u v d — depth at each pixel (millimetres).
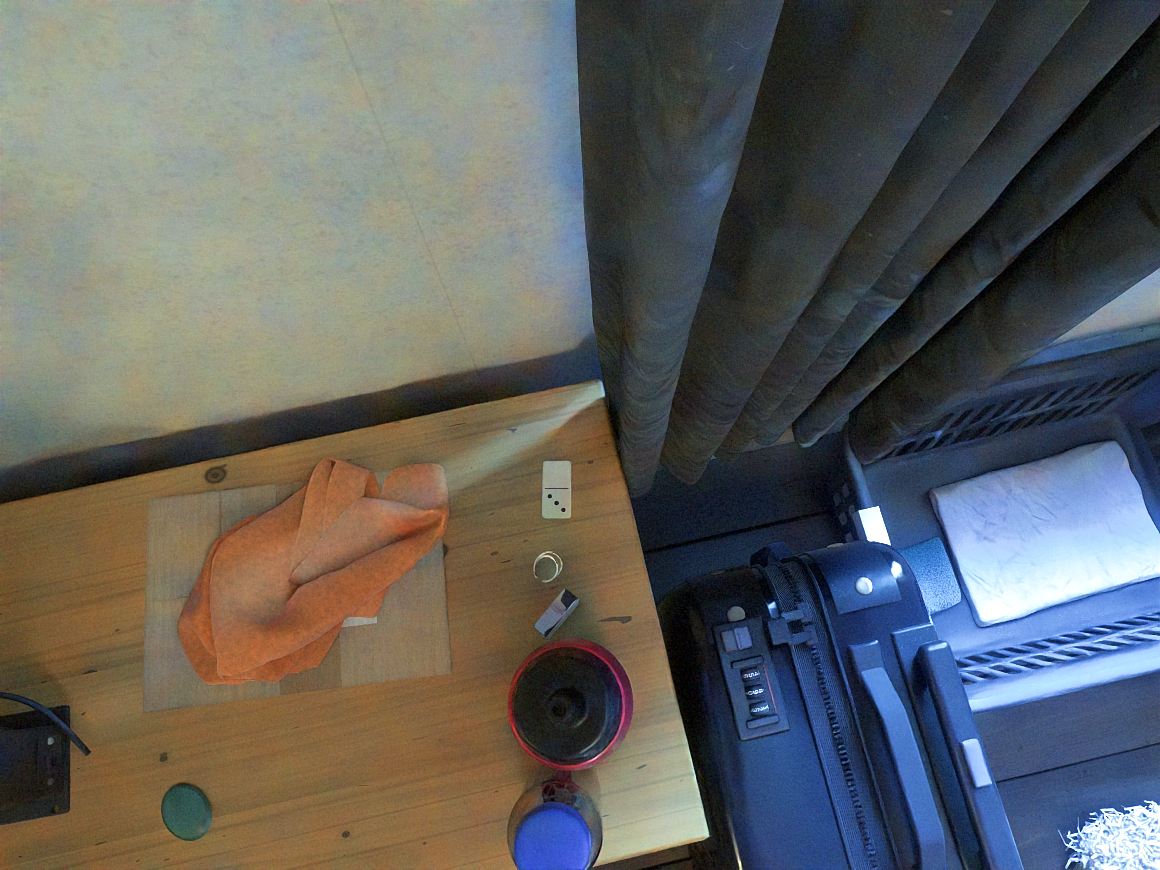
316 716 619
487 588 644
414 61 363
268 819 599
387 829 597
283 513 643
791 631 676
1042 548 1196
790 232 329
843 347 511
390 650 628
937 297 448
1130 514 1208
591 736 414
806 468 1249
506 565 649
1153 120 284
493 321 645
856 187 283
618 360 551
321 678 622
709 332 465
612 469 671
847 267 384
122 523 658
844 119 259
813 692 663
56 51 317
